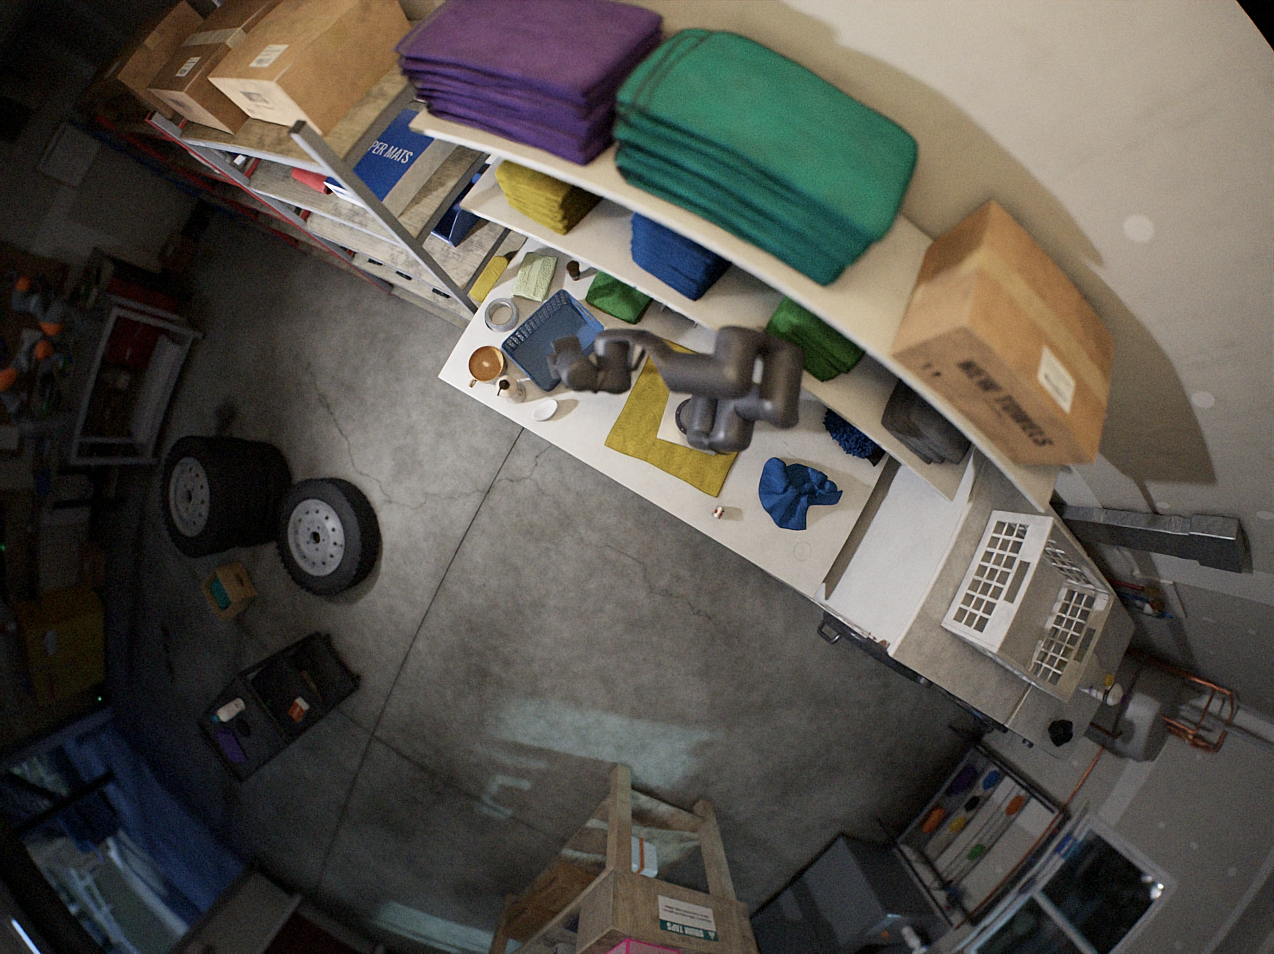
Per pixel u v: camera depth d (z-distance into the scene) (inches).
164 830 106.08
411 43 16.15
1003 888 51.10
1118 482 26.93
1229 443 10.74
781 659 92.63
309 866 101.46
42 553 68.42
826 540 56.18
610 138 22.79
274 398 91.00
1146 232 9.09
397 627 93.82
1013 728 39.97
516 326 55.16
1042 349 16.75
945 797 82.52
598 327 52.43
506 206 36.99
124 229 61.67
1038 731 40.00
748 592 91.78
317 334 89.82
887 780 94.60
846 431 53.20
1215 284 6.39
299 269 88.73
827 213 17.81
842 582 56.50
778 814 95.51
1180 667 34.72
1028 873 48.78
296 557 85.21
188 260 88.17
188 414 91.74
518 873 98.29
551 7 15.86
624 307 53.17
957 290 18.32
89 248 52.38
